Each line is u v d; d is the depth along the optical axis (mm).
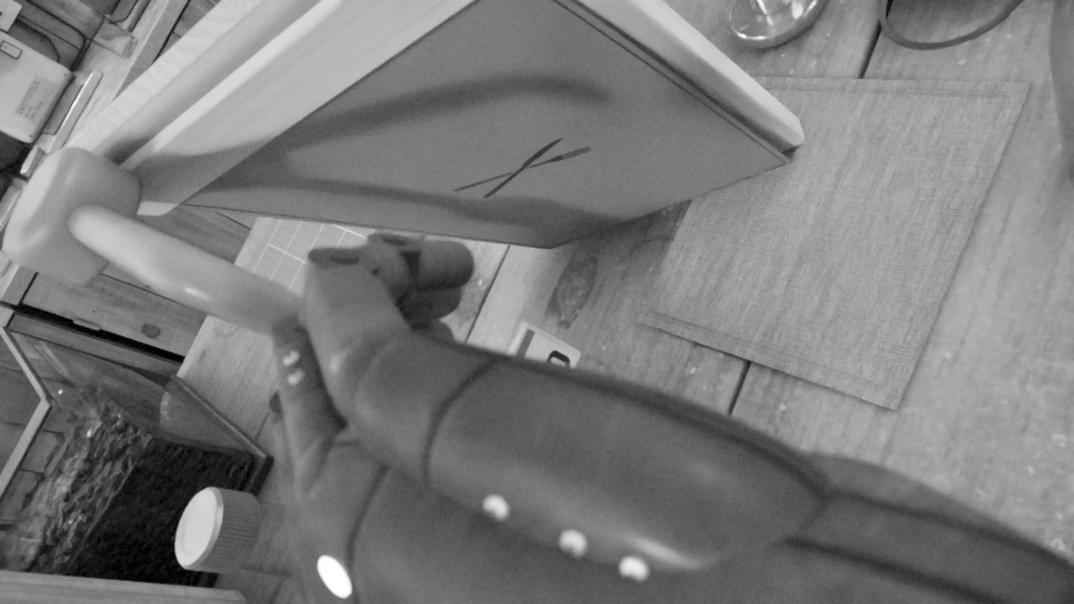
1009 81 372
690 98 303
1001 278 338
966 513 64
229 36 194
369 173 302
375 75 225
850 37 444
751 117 360
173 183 253
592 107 290
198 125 218
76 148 217
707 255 444
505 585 72
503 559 72
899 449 337
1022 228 341
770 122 375
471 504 75
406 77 231
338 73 209
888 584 58
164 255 149
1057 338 315
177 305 1837
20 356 631
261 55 196
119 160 237
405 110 254
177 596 553
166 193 260
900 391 344
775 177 435
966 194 360
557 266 527
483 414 74
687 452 68
